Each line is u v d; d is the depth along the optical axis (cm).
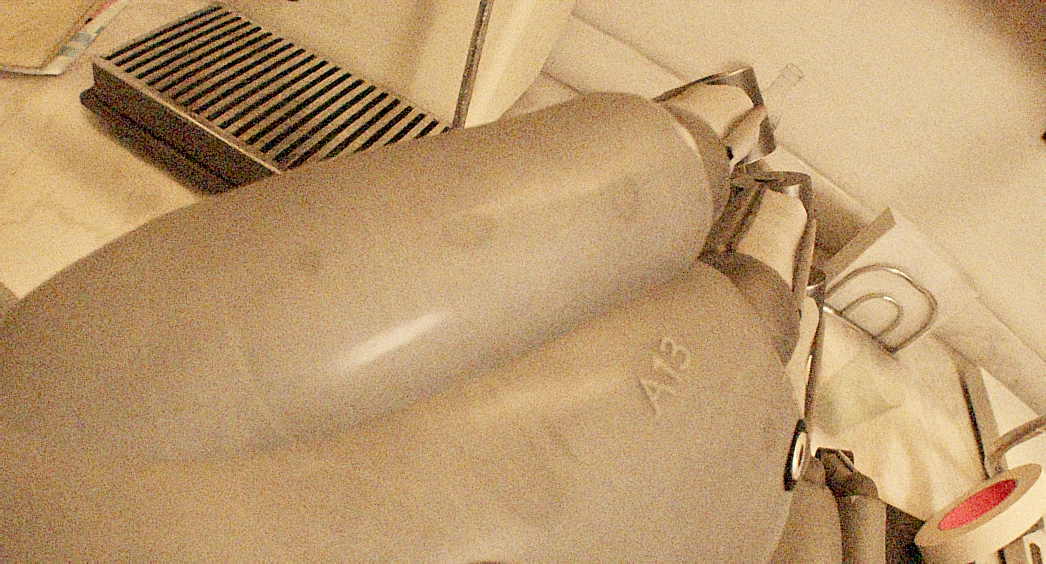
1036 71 44.2
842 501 15.6
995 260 59.2
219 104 31.6
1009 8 41.8
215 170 32.0
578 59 61.3
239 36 37.0
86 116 33.2
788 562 14.5
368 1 36.0
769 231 7.4
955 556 32.7
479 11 28.2
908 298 52.8
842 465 17.9
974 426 57.1
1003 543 30.0
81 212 28.9
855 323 57.3
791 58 54.8
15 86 31.8
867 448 45.2
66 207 28.6
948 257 50.8
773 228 7.6
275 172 30.5
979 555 31.0
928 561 35.8
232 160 30.8
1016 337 62.3
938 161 55.1
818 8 50.4
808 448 6.5
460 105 30.9
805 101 57.2
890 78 51.8
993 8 42.6
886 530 39.0
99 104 31.6
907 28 47.9
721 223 7.6
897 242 49.5
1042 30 41.4
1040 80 44.5
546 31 46.1
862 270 52.4
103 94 31.0
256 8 38.9
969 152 52.9
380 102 38.1
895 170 57.9
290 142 32.1
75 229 28.1
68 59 35.0
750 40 55.2
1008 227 55.9
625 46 58.7
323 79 40.6
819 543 14.6
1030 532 41.2
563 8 46.3
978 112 49.8
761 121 7.1
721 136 5.8
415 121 40.6
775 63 55.8
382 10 36.2
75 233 27.9
